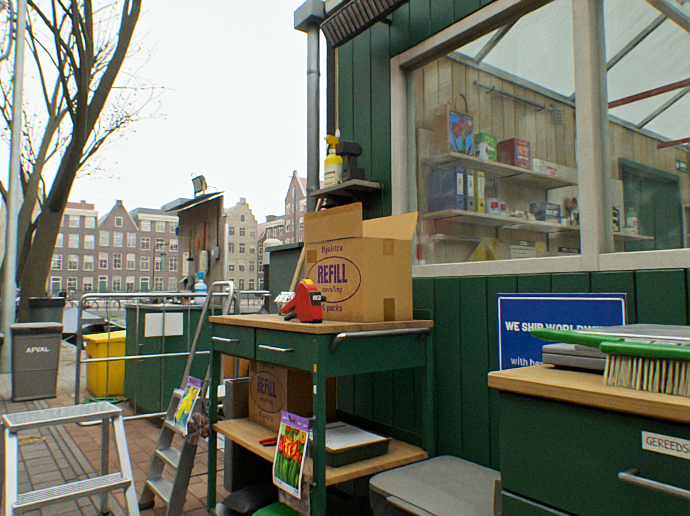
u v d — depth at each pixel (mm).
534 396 804
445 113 2742
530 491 797
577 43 1516
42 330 4818
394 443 1778
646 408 656
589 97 1479
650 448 661
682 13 2953
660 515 648
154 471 2387
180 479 2138
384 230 1870
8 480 1856
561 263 1532
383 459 1608
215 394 2067
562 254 3602
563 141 3746
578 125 1503
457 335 1840
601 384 741
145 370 4034
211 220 4246
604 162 1497
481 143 2871
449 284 1881
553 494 766
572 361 859
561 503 755
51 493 1908
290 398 1880
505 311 1675
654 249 5333
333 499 1929
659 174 4687
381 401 2158
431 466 1377
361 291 1597
